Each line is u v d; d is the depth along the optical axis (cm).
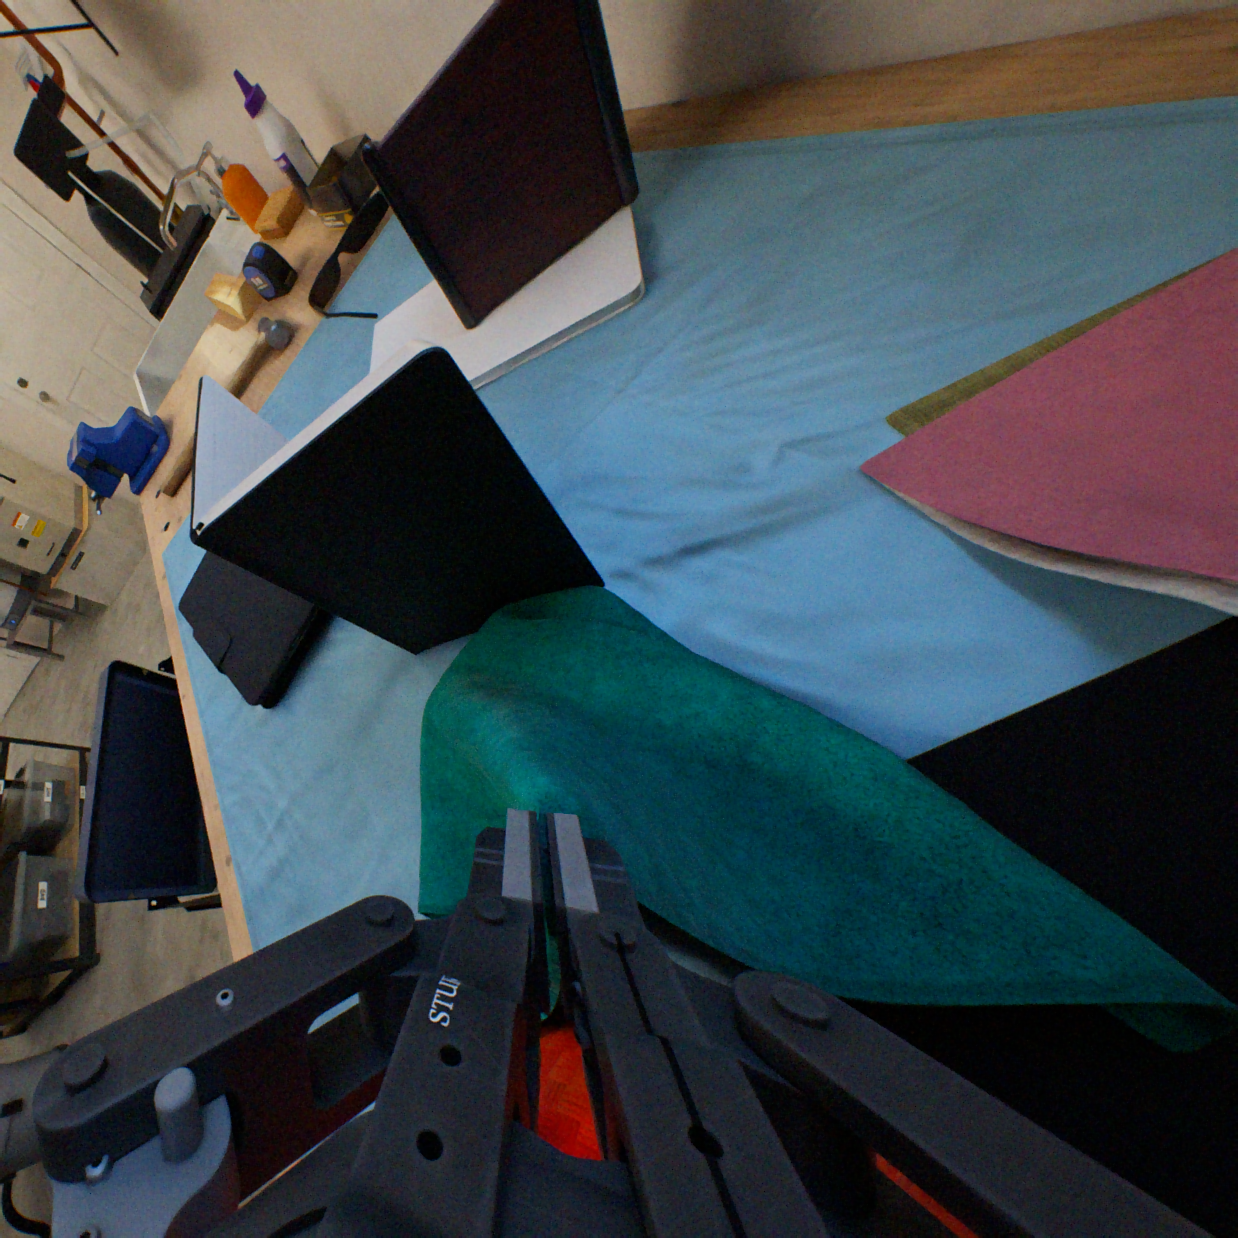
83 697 336.5
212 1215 5.2
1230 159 14.6
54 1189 5.2
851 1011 5.4
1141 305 14.7
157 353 148.1
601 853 9.7
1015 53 19.0
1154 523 12.9
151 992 177.1
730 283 24.0
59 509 314.4
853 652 17.0
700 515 21.7
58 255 274.2
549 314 30.4
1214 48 15.5
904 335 18.7
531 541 19.8
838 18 22.6
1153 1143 10.2
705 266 25.2
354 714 33.1
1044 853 12.0
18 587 357.6
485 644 26.1
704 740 17.5
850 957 12.1
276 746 37.9
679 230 26.9
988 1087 11.6
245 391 66.8
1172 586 11.8
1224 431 13.1
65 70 164.5
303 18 50.8
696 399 23.4
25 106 233.9
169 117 117.9
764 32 24.9
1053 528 14.1
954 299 18.0
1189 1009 9.9
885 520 17.4
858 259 20.5
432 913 23.6
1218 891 10.4
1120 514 13.5
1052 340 15.9
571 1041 10.9
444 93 24.2
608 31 30.2
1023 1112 11.2
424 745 26.9
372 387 13.5
